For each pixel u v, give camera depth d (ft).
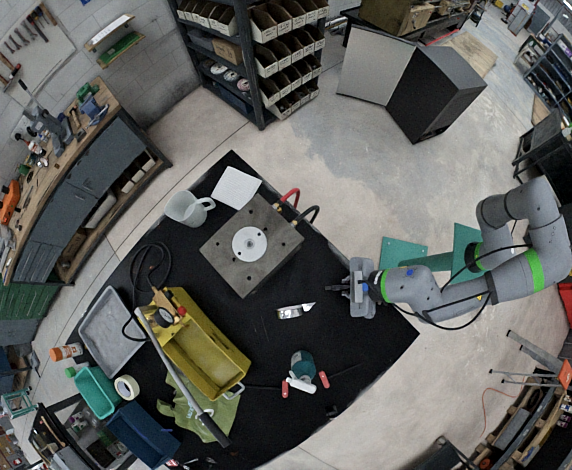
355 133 6.343
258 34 3.151
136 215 5.892
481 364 5.057
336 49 7.117
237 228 2.192
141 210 5.918
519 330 5.190
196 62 5.516
